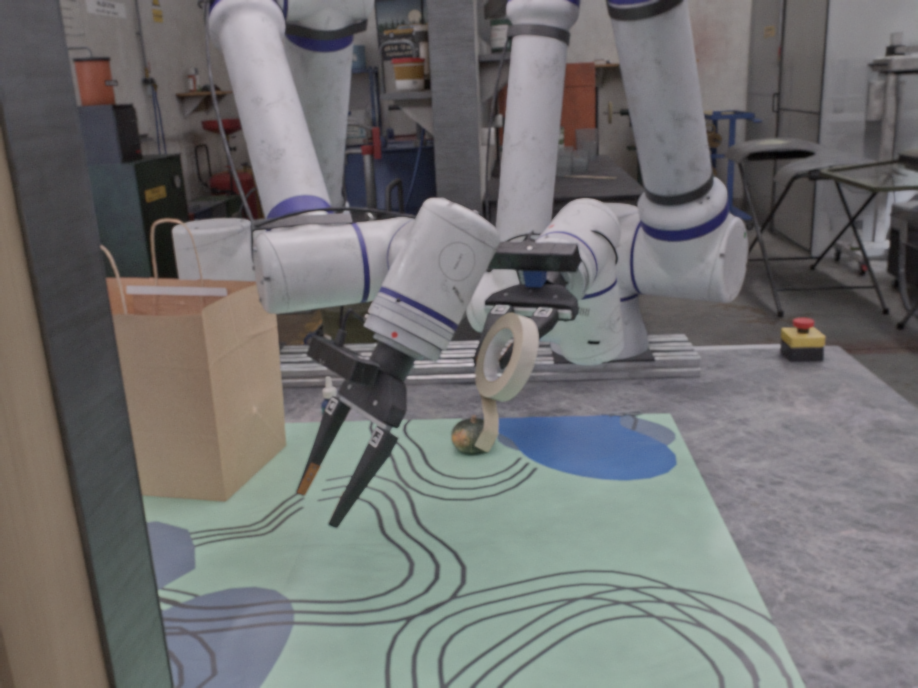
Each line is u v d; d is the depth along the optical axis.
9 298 0.286
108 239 5.359
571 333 1.295
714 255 1.532
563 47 1.330
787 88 6.731
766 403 1.570
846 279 5.541
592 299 1.255
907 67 4.935
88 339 0.330
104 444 0.340
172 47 7.298
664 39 1.311
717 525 1.157
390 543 1.152
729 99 7.862
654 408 1.572
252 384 1.364
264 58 1.208
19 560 0.288
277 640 0.961
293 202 1.076
